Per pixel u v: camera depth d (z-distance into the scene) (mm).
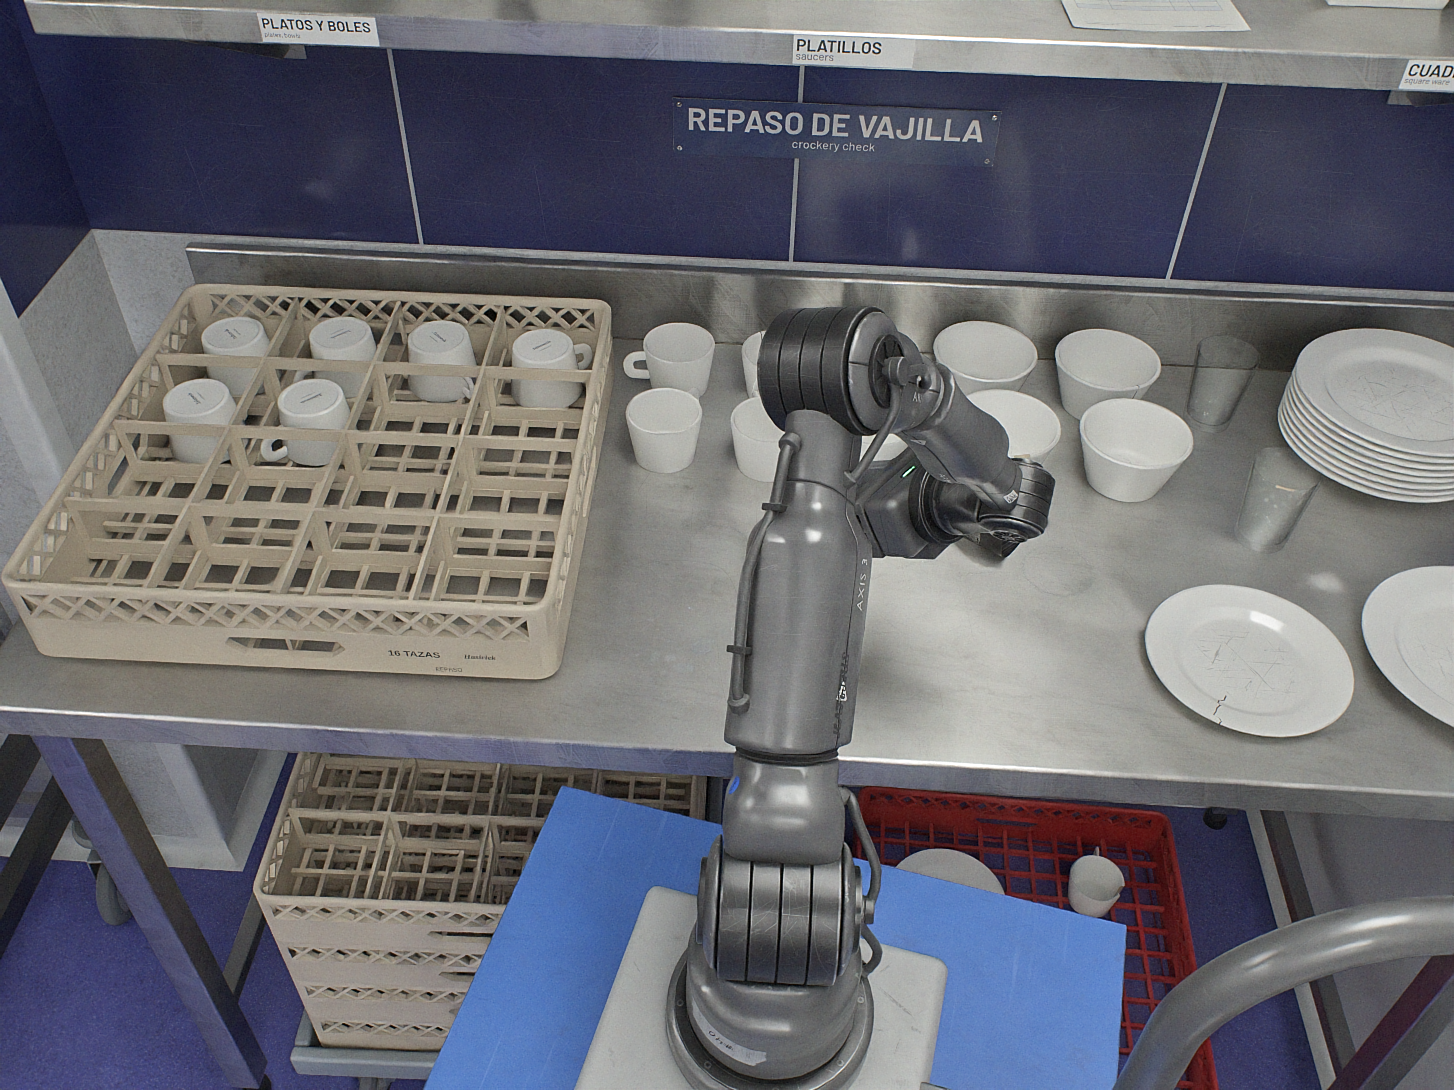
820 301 1556
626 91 1420
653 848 1114
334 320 1488
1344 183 1442
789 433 708
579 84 1418
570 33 1075
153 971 1956
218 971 1623
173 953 1527
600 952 1043
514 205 1526
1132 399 1427
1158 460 1429
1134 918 2046
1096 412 1420
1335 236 1487
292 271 1574
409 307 1599
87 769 1279
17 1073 1840
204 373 1543
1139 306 1533
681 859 1107
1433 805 1140
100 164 1523
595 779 1593
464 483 1353
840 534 695
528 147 1474
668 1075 793
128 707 1177
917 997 832
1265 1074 1867
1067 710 1191
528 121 1452
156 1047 1870
